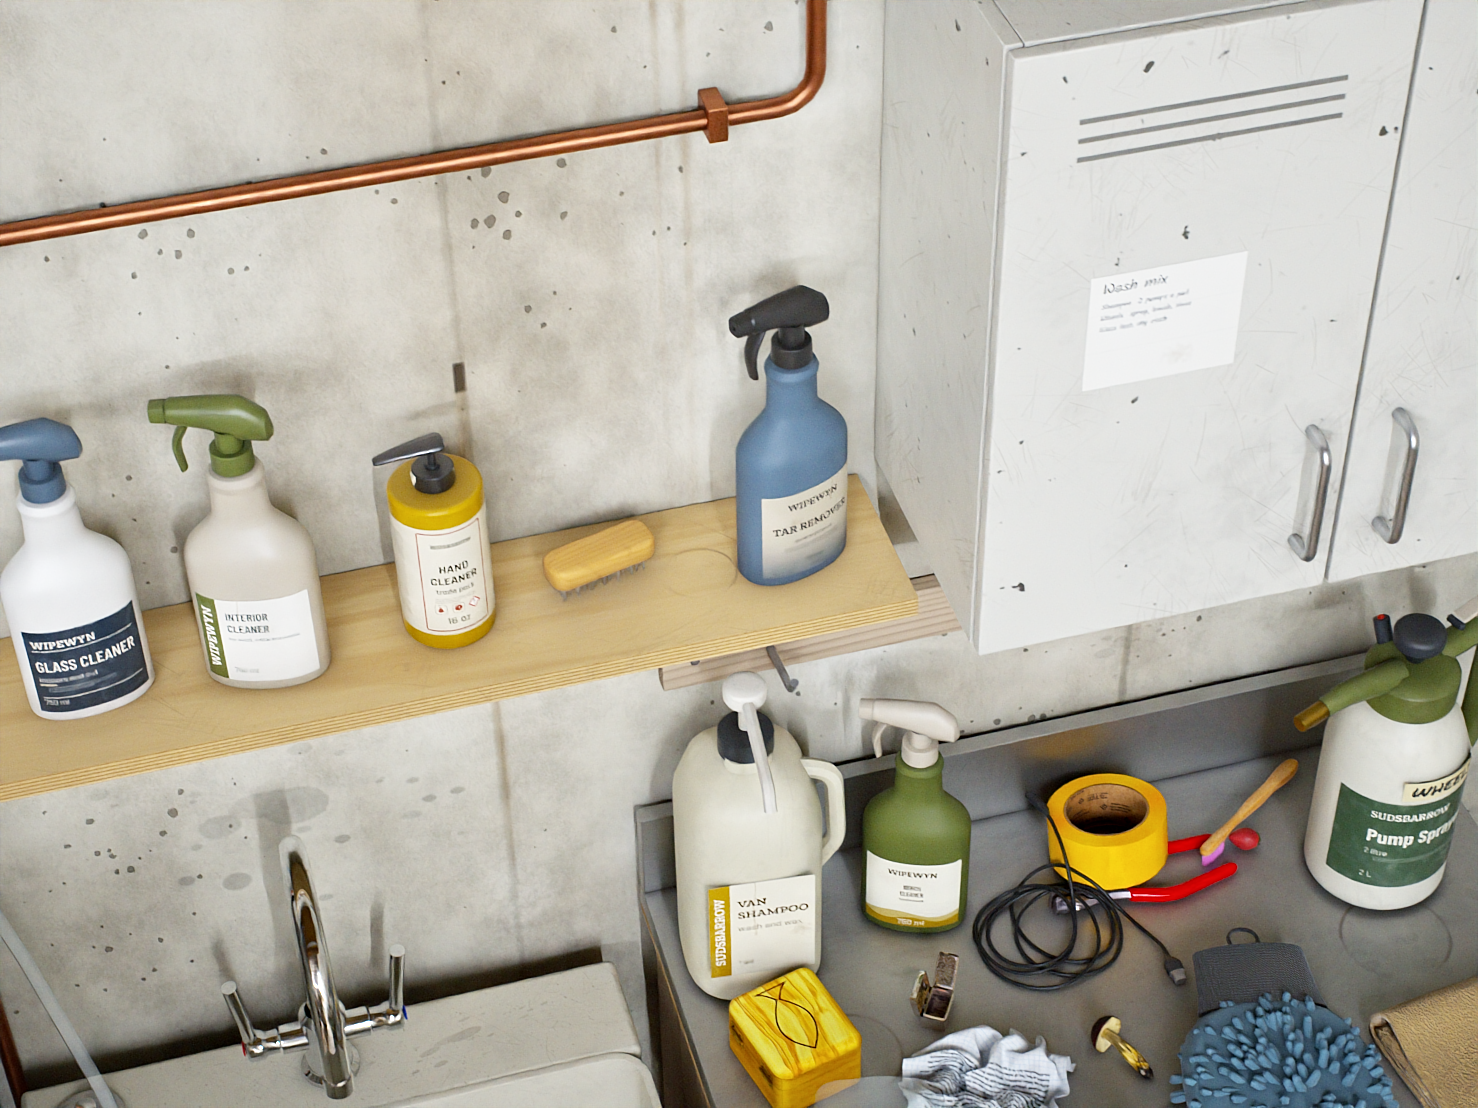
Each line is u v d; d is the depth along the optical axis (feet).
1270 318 6.445
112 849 7.745
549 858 8.274
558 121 6.579
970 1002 8.006
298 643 6.876
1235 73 5.944
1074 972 8.085
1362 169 6.223
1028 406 6.415
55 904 7.824
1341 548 7.040
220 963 8.174
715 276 7.013
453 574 6.890
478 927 8.388
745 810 7.555
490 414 7.103
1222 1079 7.566
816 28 6.495
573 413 7.177
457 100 6.464
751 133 6.756
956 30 6.097
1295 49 5.947
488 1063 8.032
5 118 6.170
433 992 8.528
